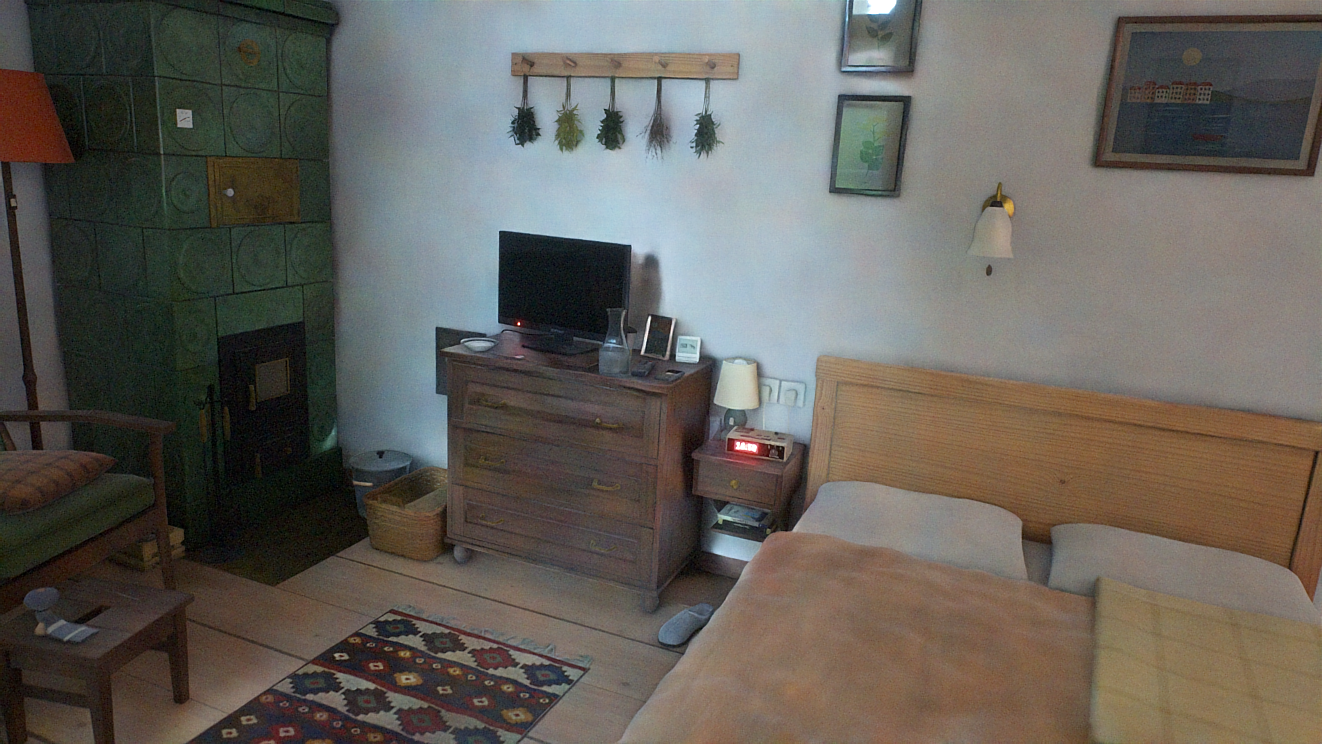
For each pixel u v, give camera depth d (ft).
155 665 8.089
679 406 9.206
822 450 9.481
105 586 7.506
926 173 8.757
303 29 10.750
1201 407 8.011
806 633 6.046
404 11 10.813
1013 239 8.554
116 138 9.504
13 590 7.284
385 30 10.975
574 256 9.727
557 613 9.402
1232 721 5.210
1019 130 8.352
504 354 9.697
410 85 10.982
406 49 10.905
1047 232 8.423
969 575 7.069
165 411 10.041
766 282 9.629
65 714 7.342
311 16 10.741
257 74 10.266
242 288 10.494
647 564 9.305
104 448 10.610
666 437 8.975
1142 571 7.262
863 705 5.338
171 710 7.468
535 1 10.090
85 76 9.529
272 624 8.882
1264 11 7.438
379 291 11.798
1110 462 8.393
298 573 9.963
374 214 11.587
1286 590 7.079
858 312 9.290
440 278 11.359
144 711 7.436
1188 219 7.942
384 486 10.948
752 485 9.144
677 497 9.548
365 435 12.387
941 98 8.571
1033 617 6.406
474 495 10.057
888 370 9.018
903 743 4.948
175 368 9.836
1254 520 8.003
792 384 9.694
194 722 7.331
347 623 8.977
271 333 10.981
